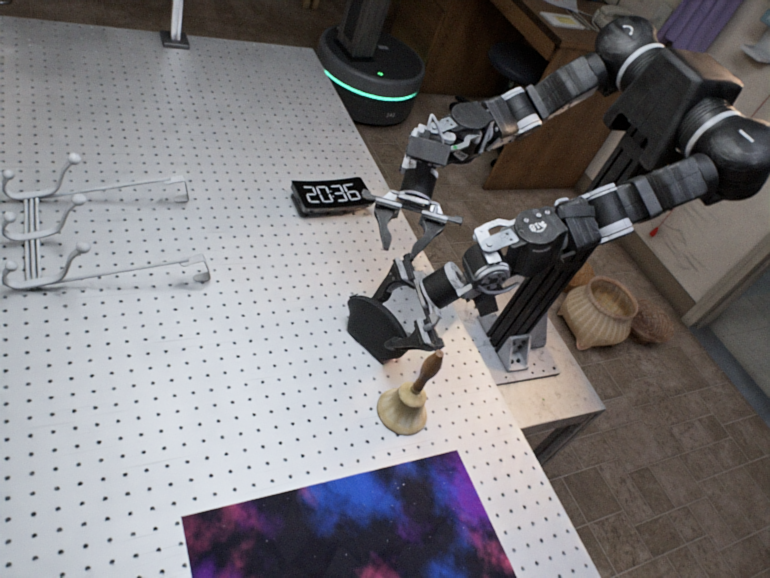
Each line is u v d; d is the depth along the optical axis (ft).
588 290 7.339
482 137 3.581
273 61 5.001
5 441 2.438
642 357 7.843
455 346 3.503
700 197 3.014
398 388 2.994
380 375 3.200
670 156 3.330
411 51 9.789
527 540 2.826
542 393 4.765
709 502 6.582
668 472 6.687
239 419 2.787
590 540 5.821
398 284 3.239
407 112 9.658
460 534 2.742
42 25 4.352
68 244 3.145
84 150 3.639
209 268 3.328
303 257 3.605
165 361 2.868
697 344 8.382
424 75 9.475
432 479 2.884
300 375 3.047
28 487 2.329
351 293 3.547
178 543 2.361
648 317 8.212
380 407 3.034
